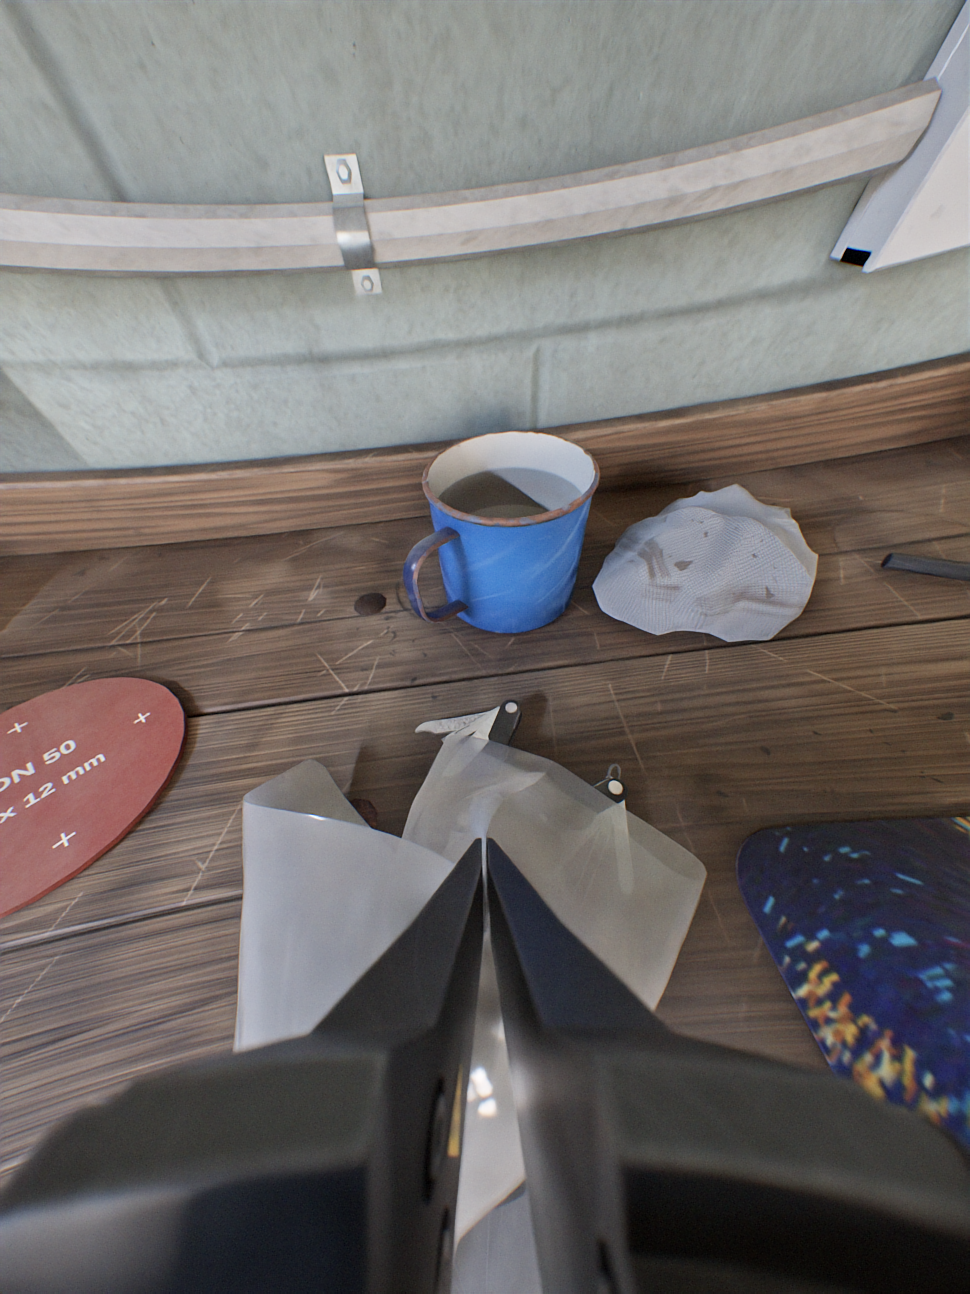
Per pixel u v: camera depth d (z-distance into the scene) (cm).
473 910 8.5
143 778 19.6
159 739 20.8
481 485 25.2
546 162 21.5
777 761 18.5
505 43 19.3
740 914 15.2
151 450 28.8
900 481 30.9
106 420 27.4
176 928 16.0
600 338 26.7
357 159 20.7
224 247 20.6
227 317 24.1
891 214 22.9
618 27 19.5
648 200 21.1
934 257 26.8
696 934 14.9
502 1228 11.1
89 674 24.2
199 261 21.0
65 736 21.3
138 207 20.3
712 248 24.6
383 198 21.6
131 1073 14.0
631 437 29.6
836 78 21.6
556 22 19.2
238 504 30.0
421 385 27.4
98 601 28.2
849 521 28.6
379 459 28.7
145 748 20.6
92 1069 14.1
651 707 20.5
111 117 19.8
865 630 22.8
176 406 27.0
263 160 20.6
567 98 20.4
